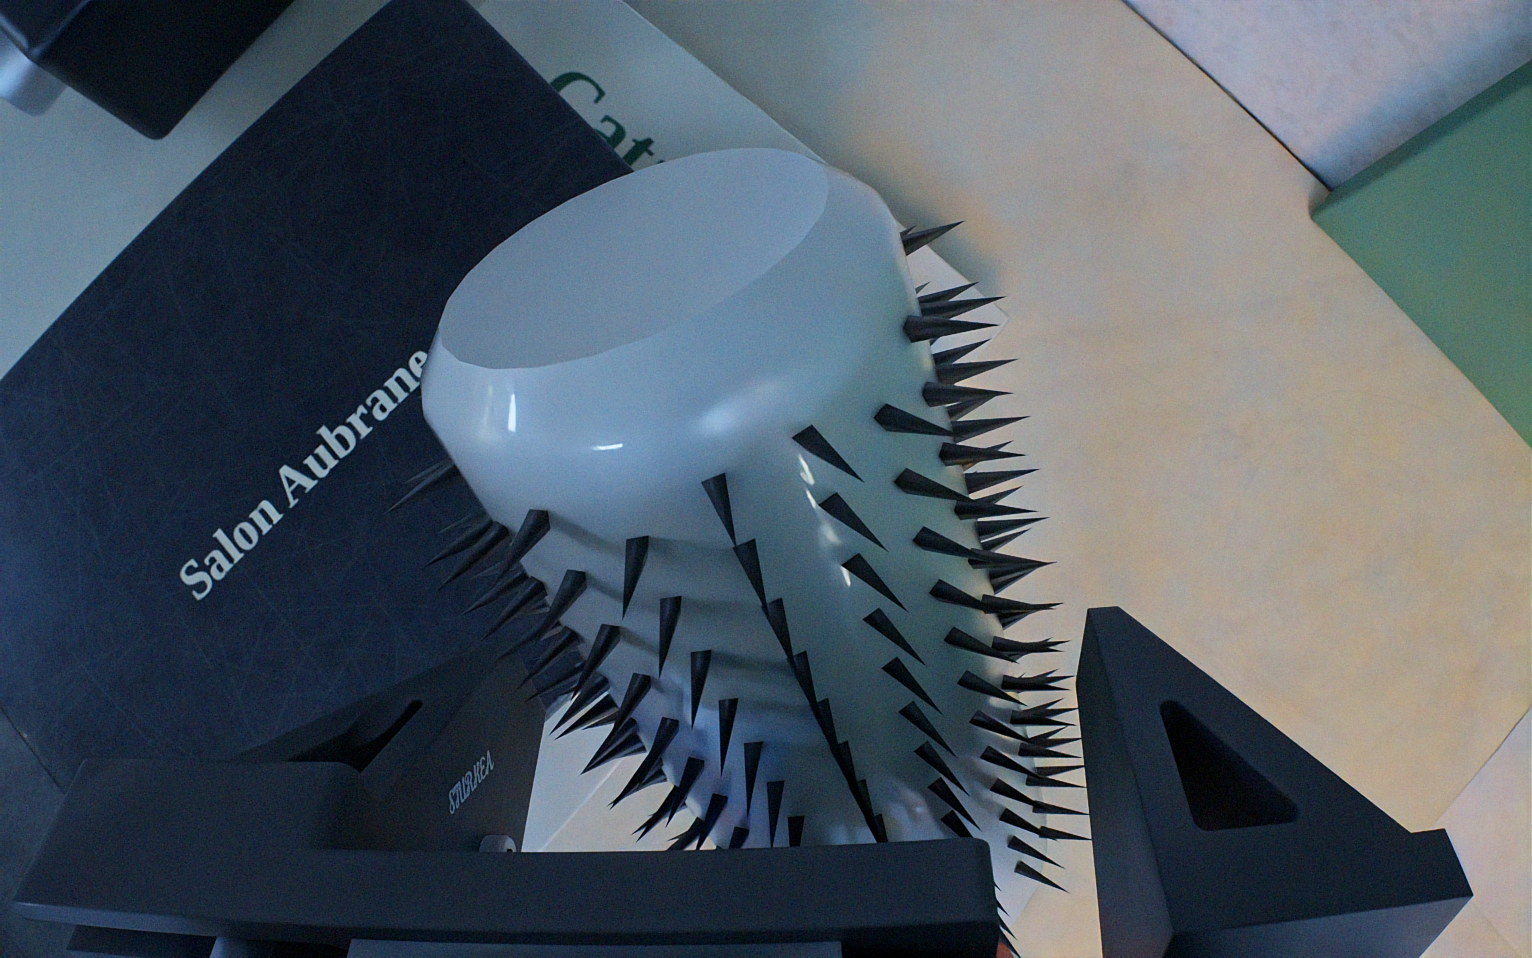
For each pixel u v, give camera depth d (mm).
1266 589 334
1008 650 123
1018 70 345
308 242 226
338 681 220
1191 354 339
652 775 134
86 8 263
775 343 83
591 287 93
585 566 94
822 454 84
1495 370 318
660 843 328
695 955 73
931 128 343
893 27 346
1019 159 343
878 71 344
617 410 82
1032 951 326
